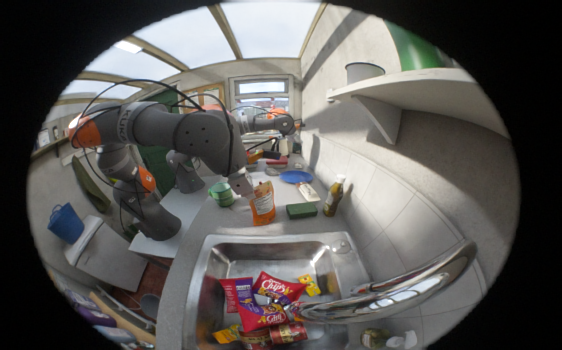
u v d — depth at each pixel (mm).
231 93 884
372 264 285
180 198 925
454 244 73
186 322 137
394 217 241
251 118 604
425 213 153
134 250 456
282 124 617
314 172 896
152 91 665
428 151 137
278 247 433
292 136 766
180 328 111
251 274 443
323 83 465
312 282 361
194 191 1001
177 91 128
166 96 797
